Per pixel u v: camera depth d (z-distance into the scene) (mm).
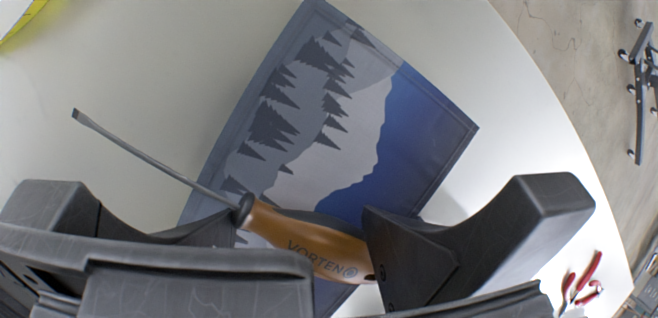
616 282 444
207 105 132
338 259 139
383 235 121
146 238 58
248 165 145
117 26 106
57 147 114
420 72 153
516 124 183
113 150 126
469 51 156
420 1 139
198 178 141
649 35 1118
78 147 119
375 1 134
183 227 92
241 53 128
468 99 166
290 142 146
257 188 151
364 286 199
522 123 184
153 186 138
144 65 117
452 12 145
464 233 64
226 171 143
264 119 139
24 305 135
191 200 144
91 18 100
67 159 119
